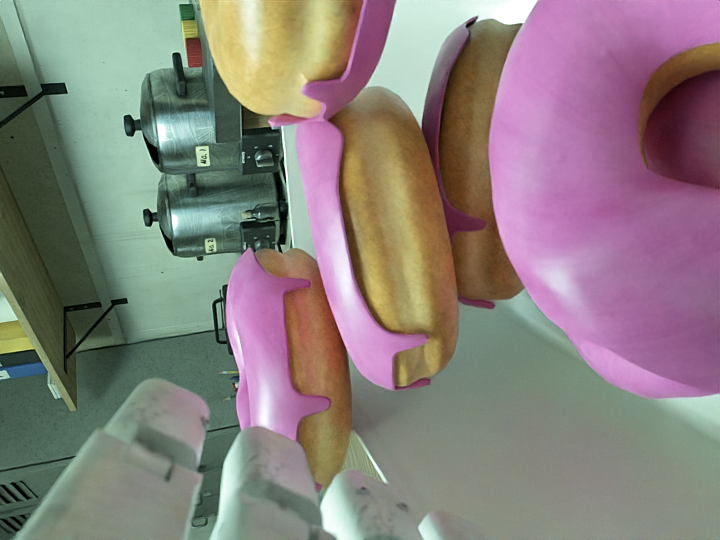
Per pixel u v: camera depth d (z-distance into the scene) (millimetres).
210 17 162
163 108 1072
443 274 168
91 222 1612
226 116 867
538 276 129
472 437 215
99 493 62
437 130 186
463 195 187
